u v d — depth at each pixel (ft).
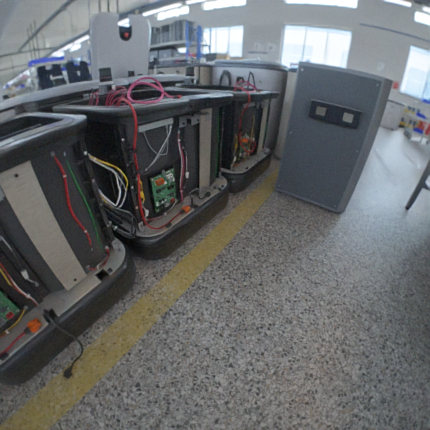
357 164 2.742
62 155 1.179
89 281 1.614
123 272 1.805
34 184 1.038
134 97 2.843
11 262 1.114
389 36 12.710
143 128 1.607
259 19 18.767
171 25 16.348
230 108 2.847
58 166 1.173
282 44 19.436
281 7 16.763
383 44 13.504
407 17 10.558
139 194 1.846
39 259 1.264
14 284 1.129
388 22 11.975
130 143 1.660
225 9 19.870
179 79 3.974
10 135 1.344
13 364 0.997
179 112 1.717
